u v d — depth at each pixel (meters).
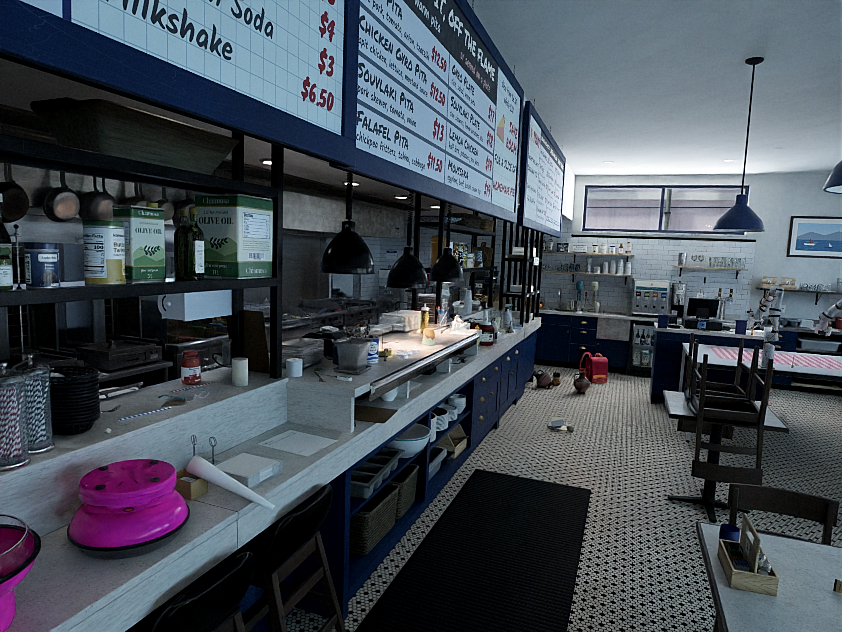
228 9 1.109
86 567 1.346
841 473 4.549
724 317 8.216
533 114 4.505
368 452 2.546
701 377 3.361
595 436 5.322
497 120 3.435
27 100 2.393
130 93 0.911
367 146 1.818
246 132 1.198
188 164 1.928
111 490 1.372
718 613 1.544
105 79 0.853
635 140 6.039
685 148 6.335
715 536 1.969
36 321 4.003
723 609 1.547
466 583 2.849
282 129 1.295
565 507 3.766
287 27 1.297
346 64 1.548
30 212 4.055
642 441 5.220
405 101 2.079
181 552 1.460
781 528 3.559
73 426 1.638
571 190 8.450
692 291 8.367
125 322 4.665
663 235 8.438
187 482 1.729
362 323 7.964
